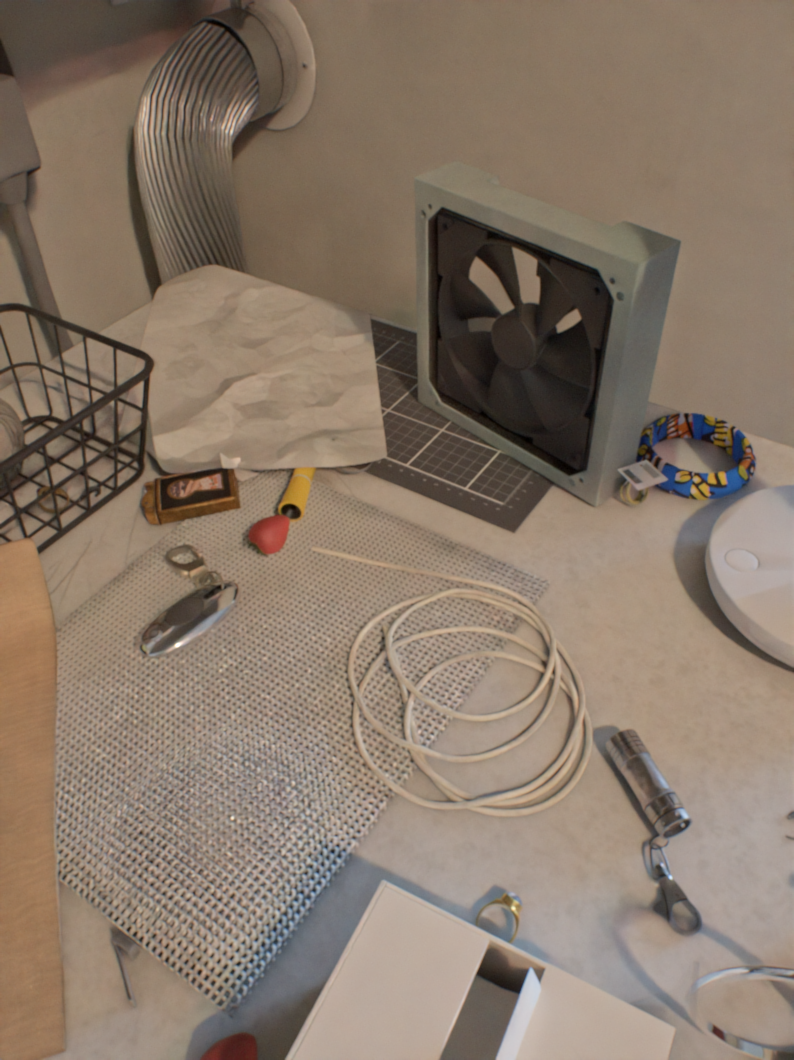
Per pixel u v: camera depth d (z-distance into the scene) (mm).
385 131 901
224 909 387
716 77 695
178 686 489
